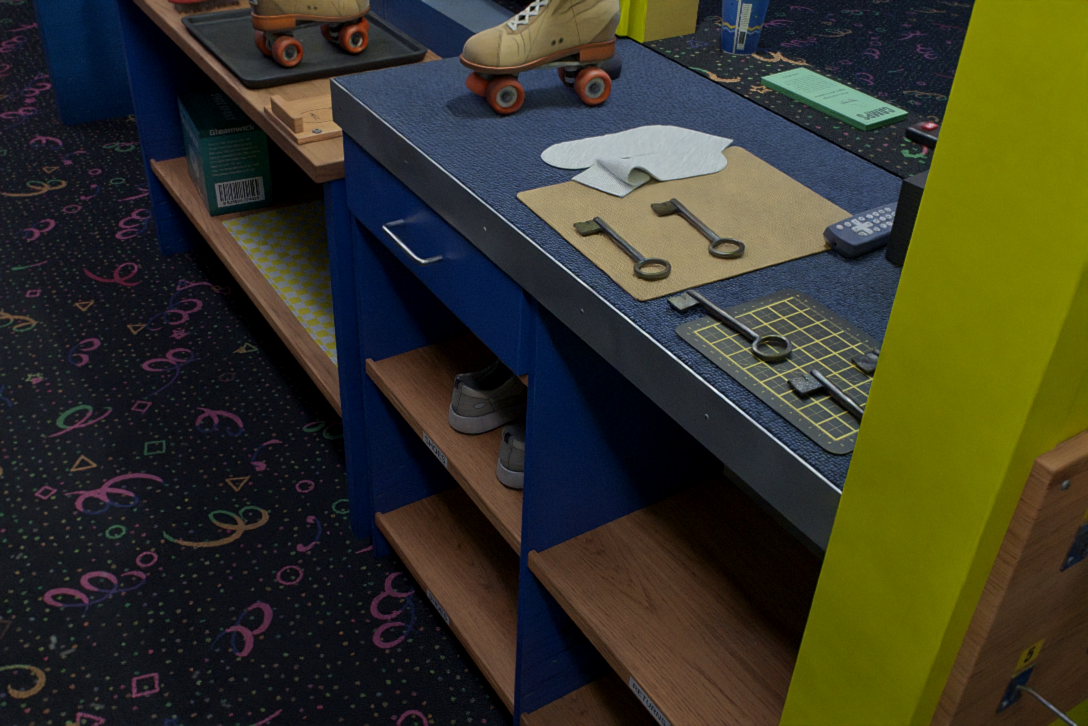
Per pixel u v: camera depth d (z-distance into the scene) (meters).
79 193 3.539
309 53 2.191
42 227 3.345
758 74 1.765
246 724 1.925
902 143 1.561
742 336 1.123
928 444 0.664
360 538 2.306
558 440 1.501
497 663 1.911
